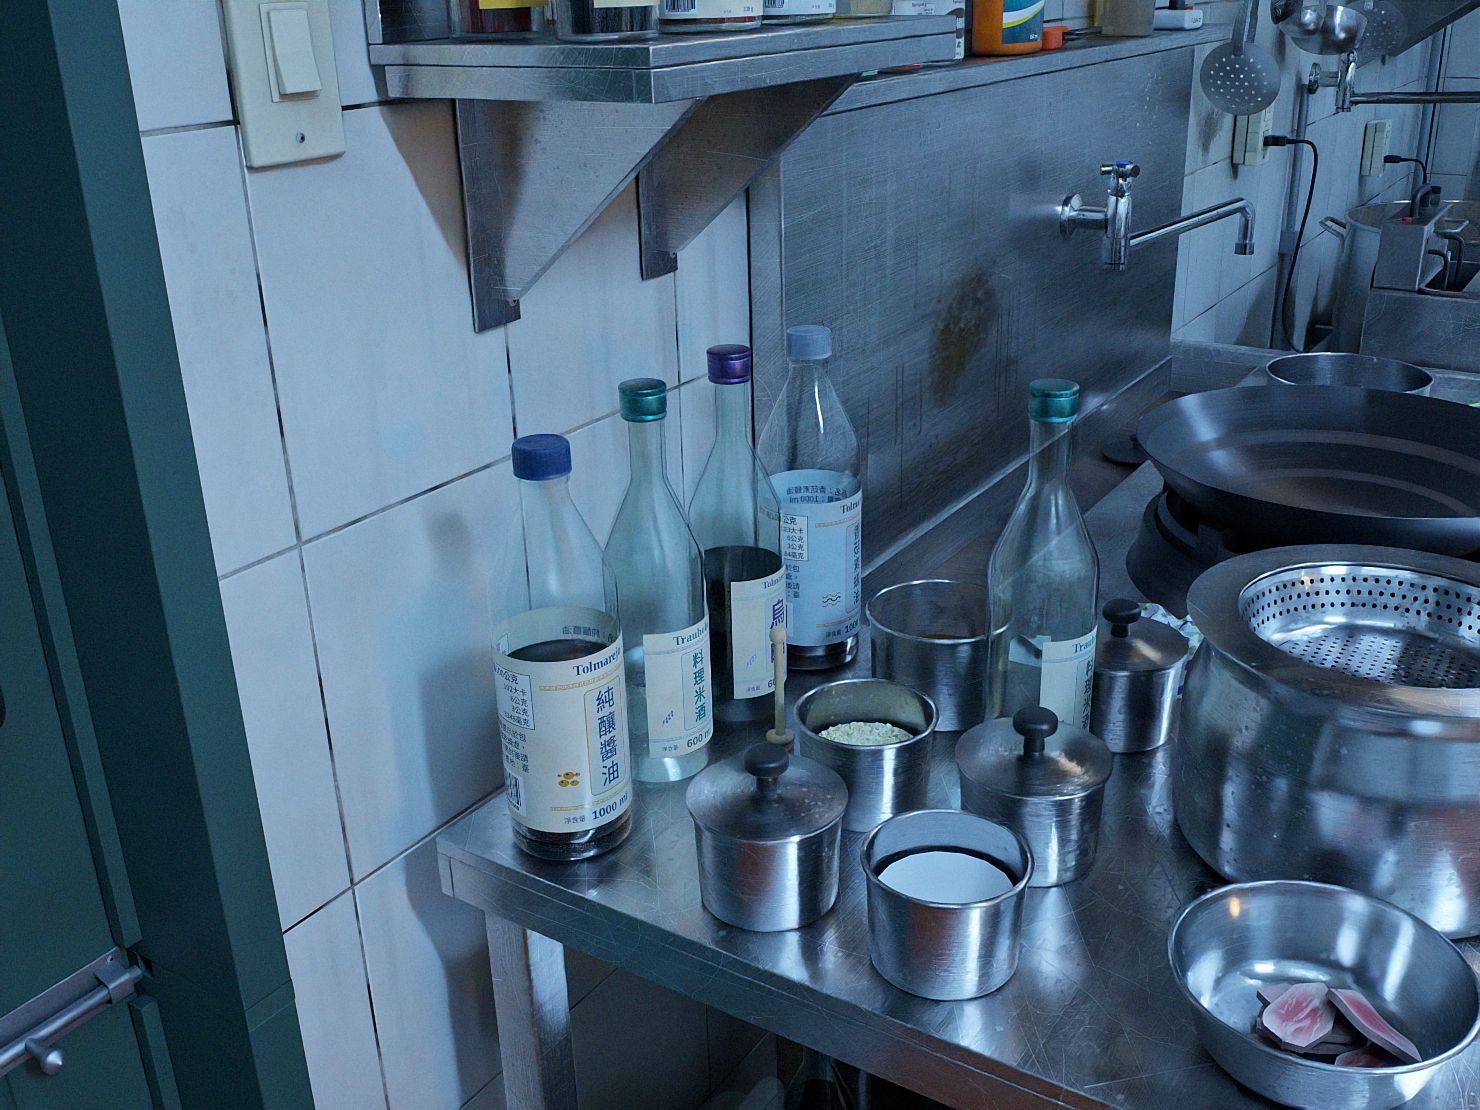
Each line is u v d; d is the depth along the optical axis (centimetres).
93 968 95.1
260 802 90.5
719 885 86.3
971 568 161.2
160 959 95.9
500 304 99.3
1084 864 90.4
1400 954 78.0
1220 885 89.6
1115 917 87.0
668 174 110.0
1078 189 177.3
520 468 86.0
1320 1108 70.3
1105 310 193.9
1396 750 79.4
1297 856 83.7
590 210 91.3
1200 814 89.8
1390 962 78.4
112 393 76.6
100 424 78.2
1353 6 278.6
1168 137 202.5
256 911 91.1
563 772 90.8
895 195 137.7
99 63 71.5
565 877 92.4
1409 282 207.4
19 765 88.0
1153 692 102.6
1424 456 148.3
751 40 82.4
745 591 105.3
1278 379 187.1
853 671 118.0
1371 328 210.0
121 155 73.4
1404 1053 72.2
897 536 152.5
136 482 78.2
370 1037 103.4
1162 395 221.5
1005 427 172.0
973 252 155.0
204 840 87.2
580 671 88.6
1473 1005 71.7
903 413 148.1
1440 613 94.1
